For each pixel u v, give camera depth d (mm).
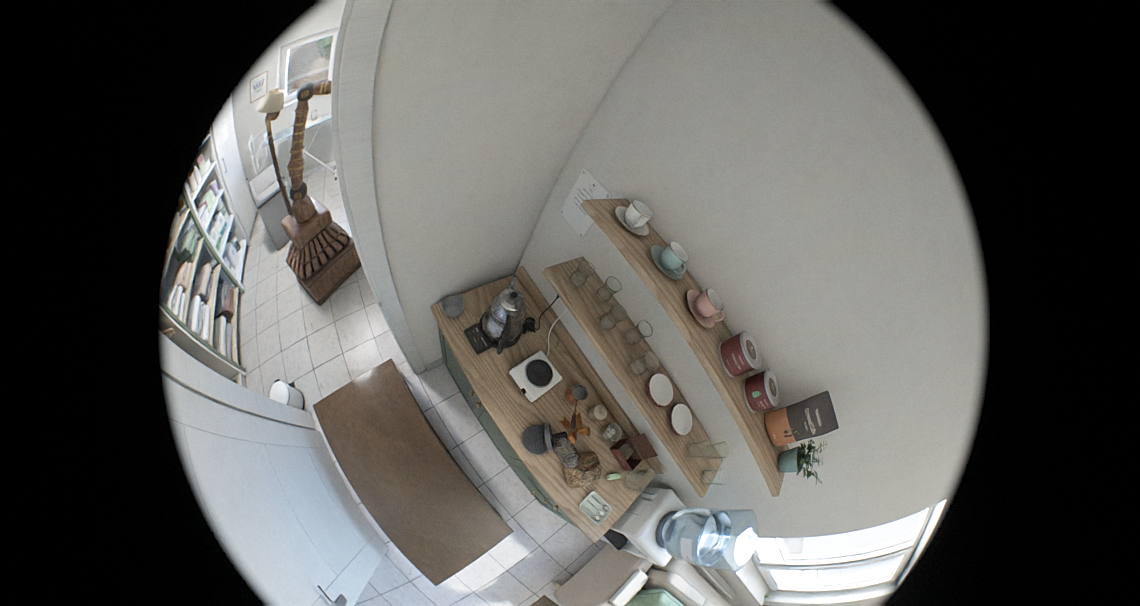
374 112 236
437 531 843
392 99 239
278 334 996
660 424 703
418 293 864
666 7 217
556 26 249
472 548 872
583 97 497
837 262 315
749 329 547
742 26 155
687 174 498
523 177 697
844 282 314
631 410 1049
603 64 401
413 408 1090
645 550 783
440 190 541
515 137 530
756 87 256
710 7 156
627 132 543
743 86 276
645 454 989
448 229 695
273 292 1037
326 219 1039
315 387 1082
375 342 1466
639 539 790
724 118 357
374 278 609
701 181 482
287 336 1048
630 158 581
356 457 816
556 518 1495
